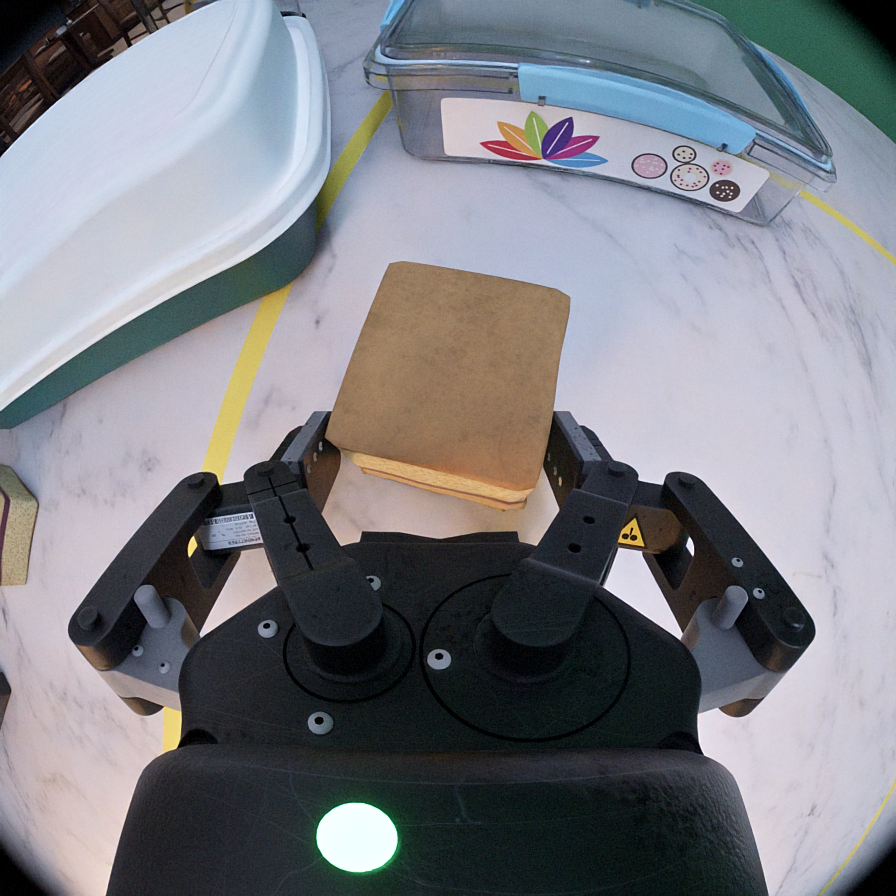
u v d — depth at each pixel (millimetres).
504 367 126
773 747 142
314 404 184
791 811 128
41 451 191
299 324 191
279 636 57
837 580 156
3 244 87
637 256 190
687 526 84
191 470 182
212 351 192
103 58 1633
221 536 95
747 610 59
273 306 194
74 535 180
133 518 180
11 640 169
